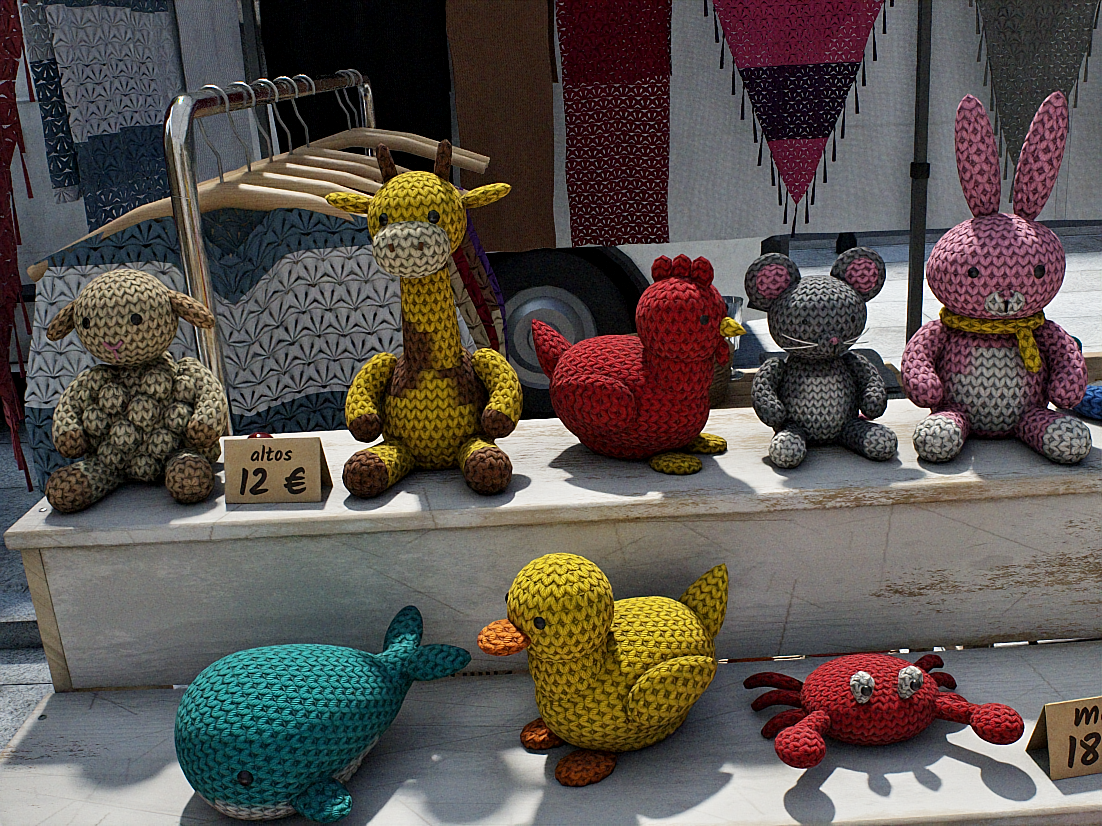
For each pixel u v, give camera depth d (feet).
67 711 2.498
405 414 2.568
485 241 8.277
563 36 7.811
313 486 2.493
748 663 2.529
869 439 2.502
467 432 2.574
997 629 2.517
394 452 2.548
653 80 8.254
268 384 3.894
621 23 7.760
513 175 8.069
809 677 2.264
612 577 2.479
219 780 1.998
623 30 8.106
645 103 7.912
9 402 4.272
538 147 8.068
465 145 8.043
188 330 3.666
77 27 5.007
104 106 5.205
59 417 2.597
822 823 1.998
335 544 2.457
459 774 2.203
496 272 13.836
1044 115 2.403
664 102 7.948
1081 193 8.482
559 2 7.734
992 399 2.531
